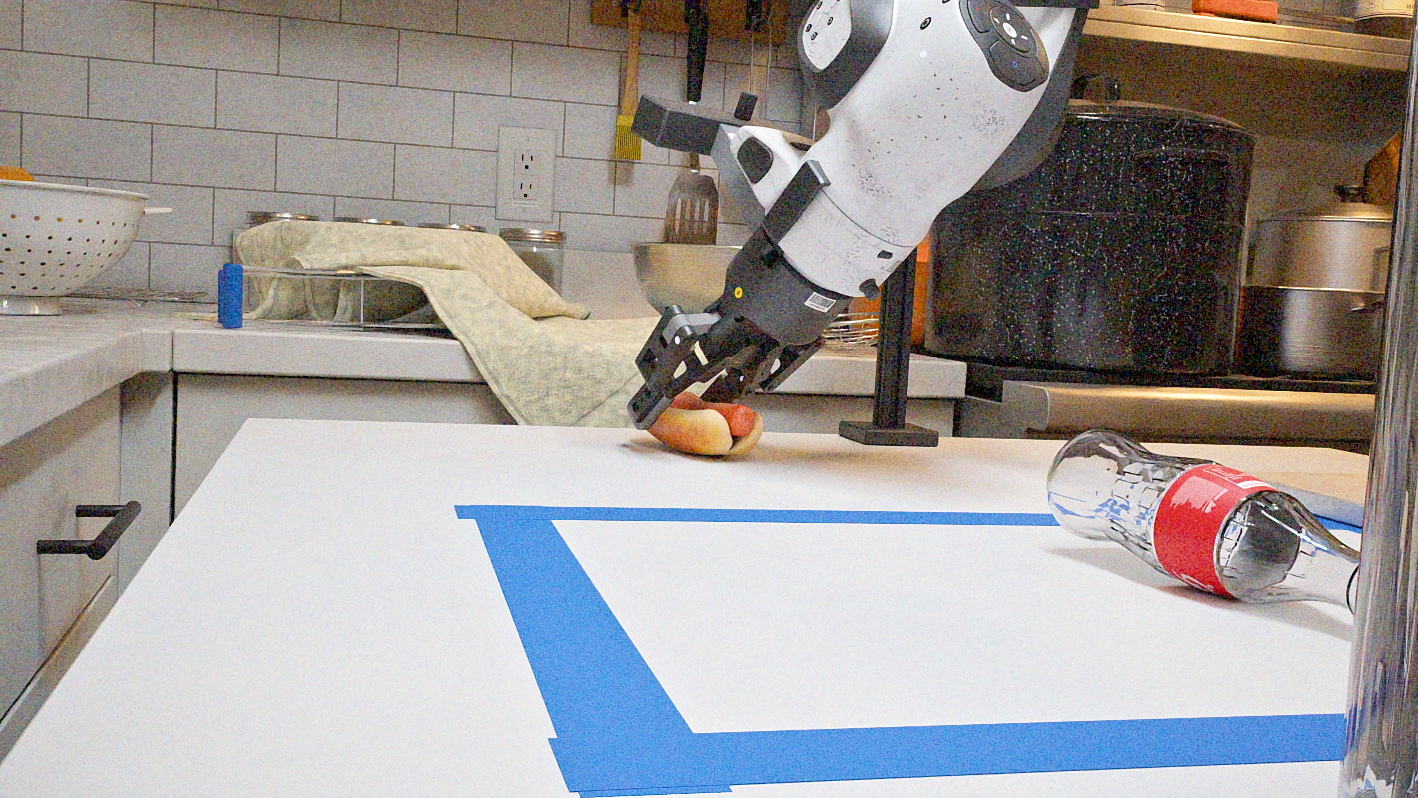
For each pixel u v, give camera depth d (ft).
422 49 6.002
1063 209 4.405
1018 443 3.575
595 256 6.226
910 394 4.496
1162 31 5.941
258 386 4.016
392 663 1.299
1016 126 2.487
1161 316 4.410
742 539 2.022
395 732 1.109
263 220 5.483
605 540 1.955
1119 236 4.373
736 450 2.874
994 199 4.538
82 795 0.949
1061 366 4.444
